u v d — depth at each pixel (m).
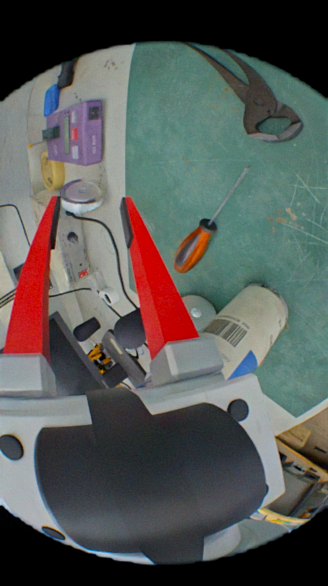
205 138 0.162
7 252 0.490
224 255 0.224
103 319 0.631
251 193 0.166
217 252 0.229
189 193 0.212
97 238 0.410
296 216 0.148
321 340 0.181
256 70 0.076
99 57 0.132
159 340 0.075
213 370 0.068
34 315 0.061
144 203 0.267
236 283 0.232
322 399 0.206
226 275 0.236
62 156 0.282
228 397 0.052
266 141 0.128
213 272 0.248
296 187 0.134
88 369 0.578
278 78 0.070
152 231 0.285
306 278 0.168
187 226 0.239
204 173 0.187
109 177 0.290
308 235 0.148
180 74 0.123
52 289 0.688
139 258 0.091
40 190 0.438
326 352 0.181
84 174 0.330
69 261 0.439
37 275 0.069
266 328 0.172
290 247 0.166
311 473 1.102
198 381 0.067
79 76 0.184
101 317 0.636
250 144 0.139
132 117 0.195
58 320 0.588
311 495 1.102
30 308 0.062
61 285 0.664
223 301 0.259
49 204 0.092
